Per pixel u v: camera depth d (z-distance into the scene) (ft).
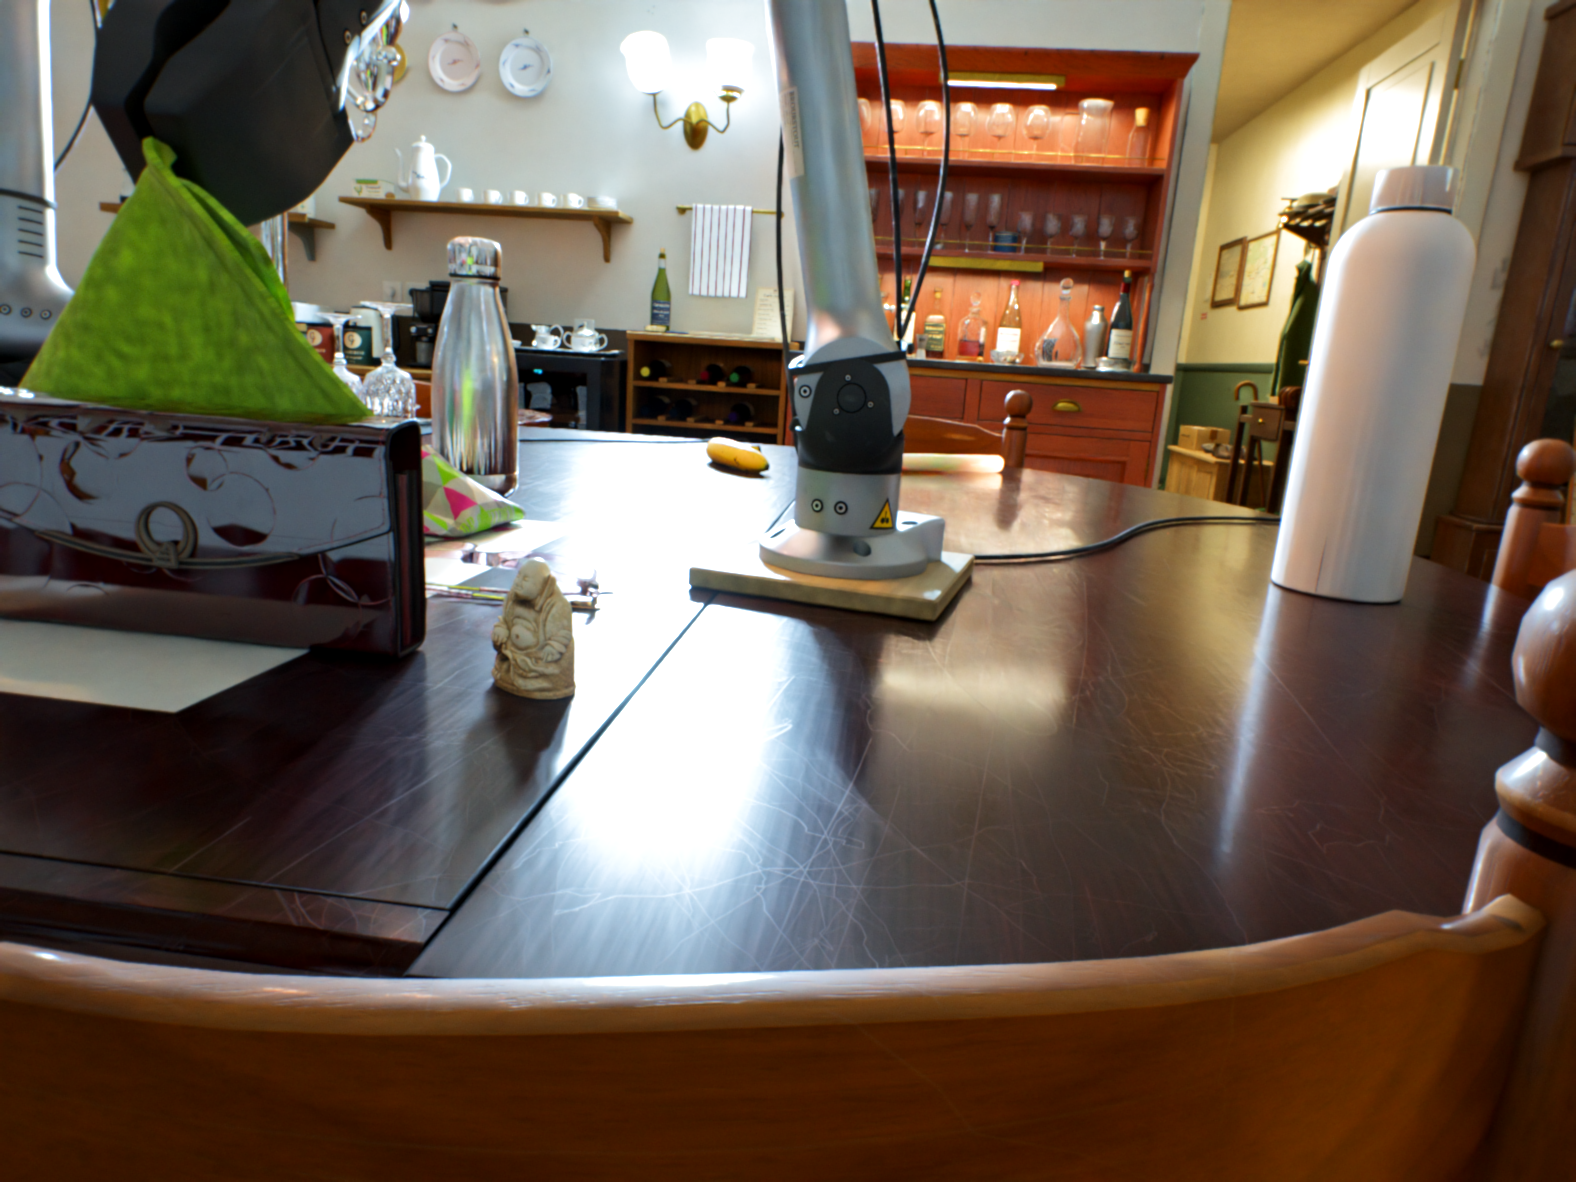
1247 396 21.490
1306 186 19.253
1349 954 0.489
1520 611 2.180
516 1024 0.387
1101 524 3.063
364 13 1.671
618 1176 0.403
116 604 1.385
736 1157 0.406
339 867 0.830
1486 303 11.476
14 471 1.343
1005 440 4.790
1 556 1.391
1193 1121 0.463
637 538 2.345
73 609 1.396
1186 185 11.529
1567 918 0.602
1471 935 0.556
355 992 0.402
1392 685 1.556
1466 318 11.537
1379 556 2.133
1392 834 1.026
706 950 0.749
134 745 1.039
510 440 2.692
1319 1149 0.510
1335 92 18.278
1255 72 19.403
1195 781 1.129
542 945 0.742
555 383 12.673
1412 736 1.327
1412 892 0.908
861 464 1.808
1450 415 11.792
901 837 0.948
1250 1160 0.486
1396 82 12.854
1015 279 11.934
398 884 0.811
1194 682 1.503
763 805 0.997
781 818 0.971
